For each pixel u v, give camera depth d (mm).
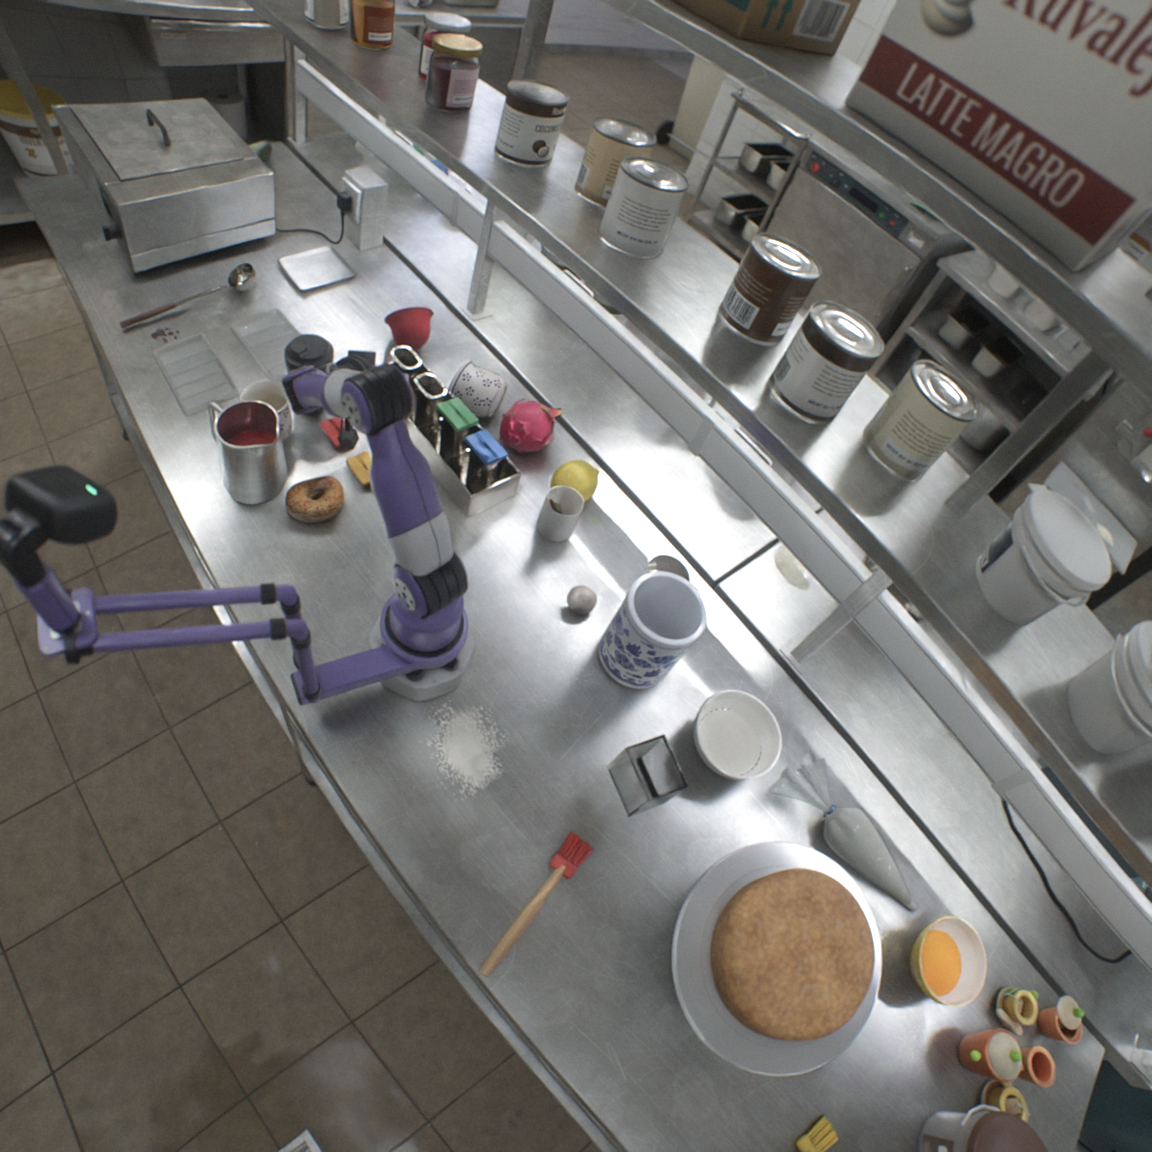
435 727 950
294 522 1056
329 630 980
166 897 1433
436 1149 1309
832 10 637
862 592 1001
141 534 1903
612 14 5149
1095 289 495
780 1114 775
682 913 795
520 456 1253
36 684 1581
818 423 837
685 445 1389
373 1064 1376
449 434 1139
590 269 894
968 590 759
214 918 1445
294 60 1488
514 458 1247
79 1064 1204
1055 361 2378
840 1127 780
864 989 743
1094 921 1056
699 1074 784
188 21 2073
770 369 872
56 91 2462
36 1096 1163
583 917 865
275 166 1594
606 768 987
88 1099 1180
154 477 1773
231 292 1293
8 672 1571
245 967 1409
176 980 1344
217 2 2119
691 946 774
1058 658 748
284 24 1164
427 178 1321
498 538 1146
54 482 477
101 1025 1249
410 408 699
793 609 1239
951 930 946
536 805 931
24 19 2281
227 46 2224
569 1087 746
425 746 932
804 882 801
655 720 1048
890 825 1057
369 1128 1297
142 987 1312
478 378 1212
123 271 1250
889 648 1010
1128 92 418
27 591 484
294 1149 1244
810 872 812
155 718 1648
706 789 1010
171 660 1742
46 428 1986
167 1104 1211
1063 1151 831
